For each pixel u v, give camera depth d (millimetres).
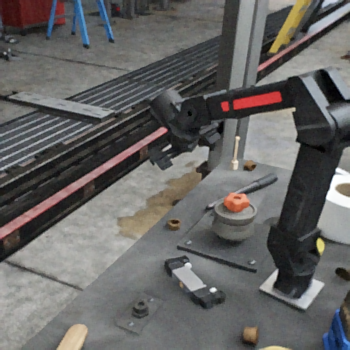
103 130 3512
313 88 687
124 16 8197
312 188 758
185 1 10009
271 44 6512
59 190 2836
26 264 2263
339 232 1037
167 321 827
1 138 3555
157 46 6371
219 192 1233
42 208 2479
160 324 820
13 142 3516
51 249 2370
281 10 9240
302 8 5739
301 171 761
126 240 2453
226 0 2084
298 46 6148
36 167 2951
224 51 2182
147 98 4509
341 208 1007
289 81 698
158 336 797
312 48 6465
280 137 3726
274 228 841
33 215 2418
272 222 1114
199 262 973
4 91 4516
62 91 4579
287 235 825
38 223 2462
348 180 1099
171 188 2954
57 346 774
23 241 2377
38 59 5582
